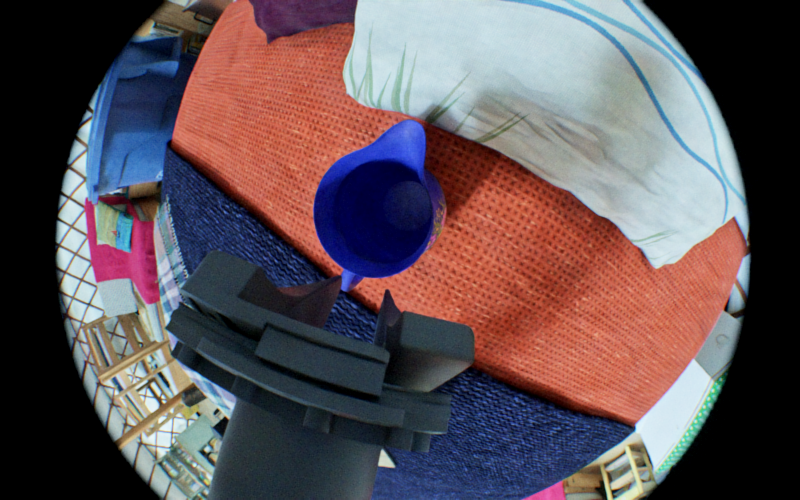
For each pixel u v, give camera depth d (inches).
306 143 11.70
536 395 12.14
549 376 11.71
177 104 18.87
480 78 4.68
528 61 3.88
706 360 14.45
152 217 47.70
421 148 5.90
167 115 18.16
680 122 2.54
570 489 32.51
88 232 31.30
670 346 8.50
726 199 2.57
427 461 15.30
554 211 9.51
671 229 5.35
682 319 8.00
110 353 38.90
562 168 6.04
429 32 4.15
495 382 11.72
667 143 3.23
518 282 10.76
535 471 13.17
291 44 10.43
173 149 15.65
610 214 6.64
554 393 11.81
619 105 3.51
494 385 11.77
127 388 42.22
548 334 11.17
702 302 7.12
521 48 3.66
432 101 6.11
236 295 2.00
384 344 3.25
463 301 11.59
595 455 11.42
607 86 3.35
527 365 11.86
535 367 11.78
